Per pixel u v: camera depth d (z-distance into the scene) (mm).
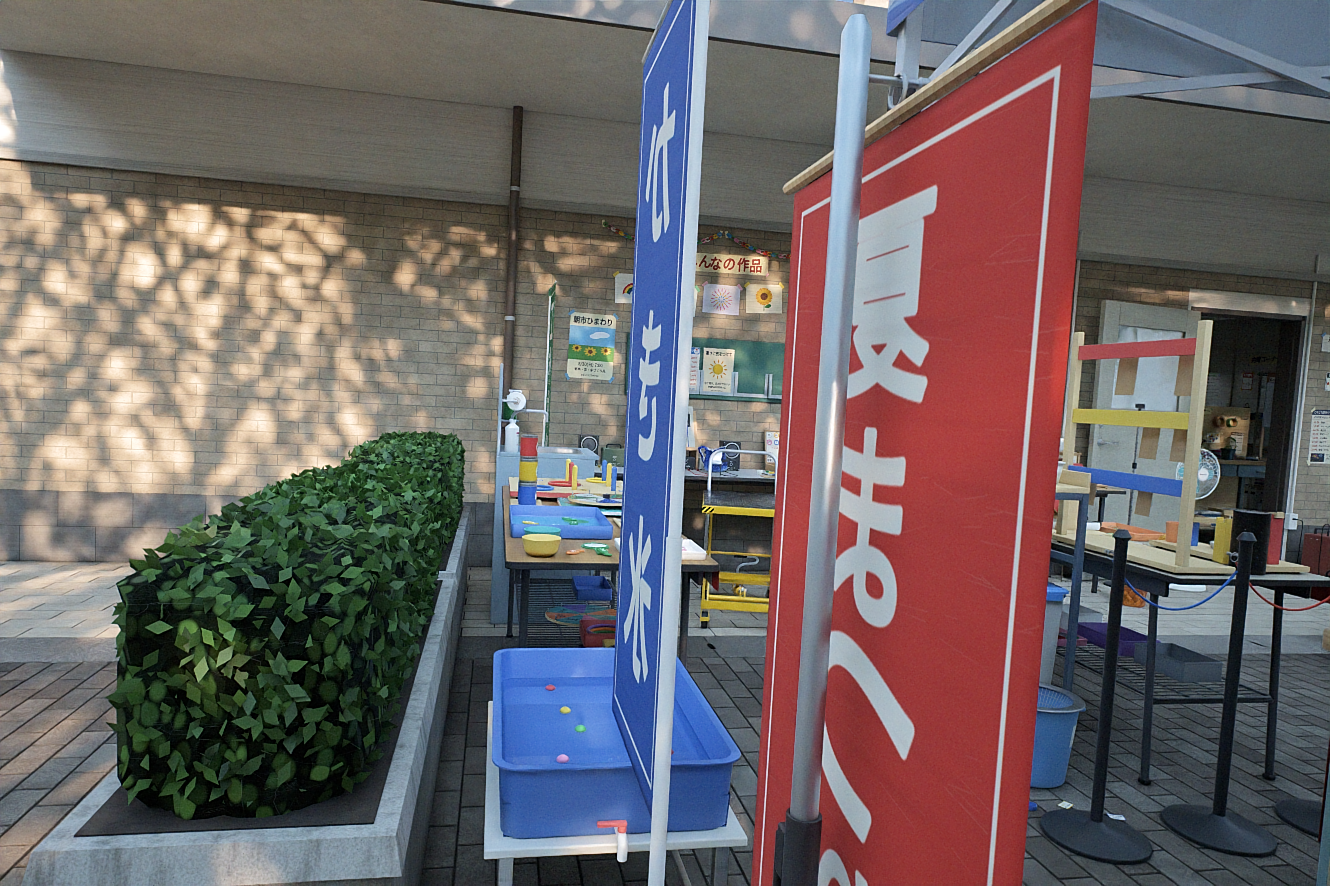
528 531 2485
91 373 4968
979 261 493
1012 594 450
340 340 5212
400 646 1657
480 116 5268
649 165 1439
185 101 4953
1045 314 432
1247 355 10383
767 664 837
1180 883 2161
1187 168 5788
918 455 555
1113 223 6147
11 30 4477
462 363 5360
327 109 5100
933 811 520
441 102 5218
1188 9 1542
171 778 1298
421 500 2269
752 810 2423
